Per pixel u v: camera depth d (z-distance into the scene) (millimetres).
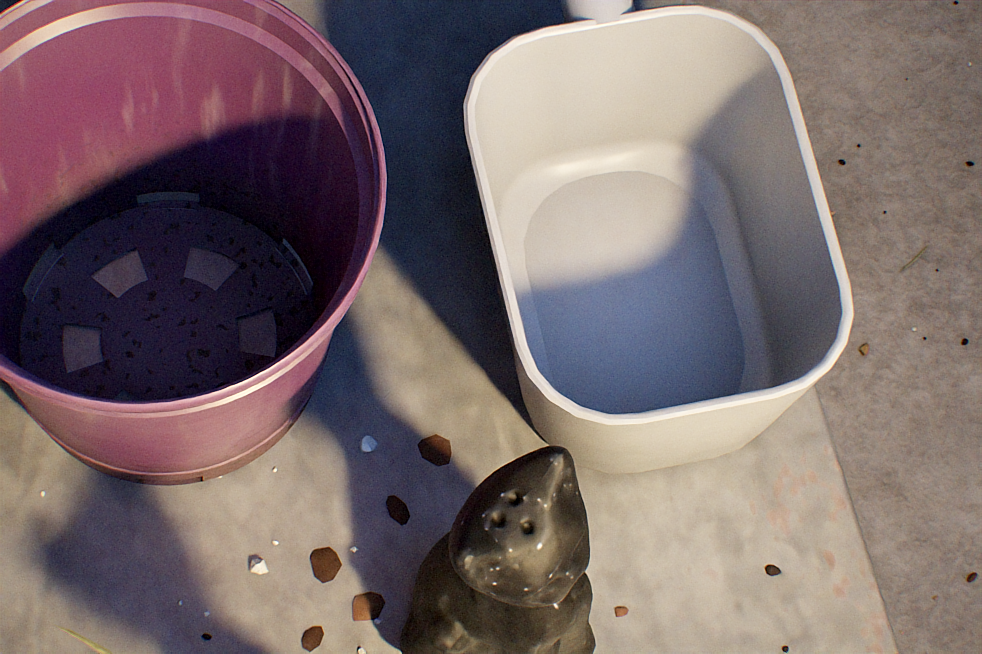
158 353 796
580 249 811
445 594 731
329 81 722
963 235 1769
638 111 806
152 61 750
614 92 795
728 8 1822
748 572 781
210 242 809
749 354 800
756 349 800
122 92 760
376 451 790
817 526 787
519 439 793
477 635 732
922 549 1691
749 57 772
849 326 734
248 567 775
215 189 803
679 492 789
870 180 1780
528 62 770
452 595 729
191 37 739
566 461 668
